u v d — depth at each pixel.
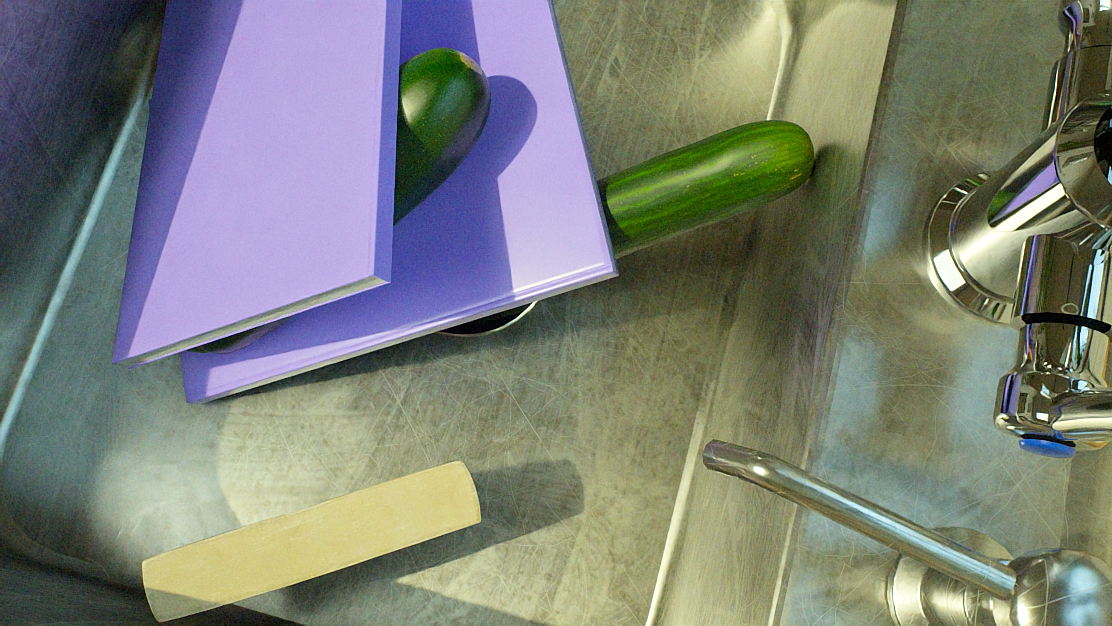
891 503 0.292
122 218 0.497
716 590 0.360
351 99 0.389
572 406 0.473
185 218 0.436
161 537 0.458
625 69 0.517
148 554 0.456
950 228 0.303
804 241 0.375
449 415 0.472
